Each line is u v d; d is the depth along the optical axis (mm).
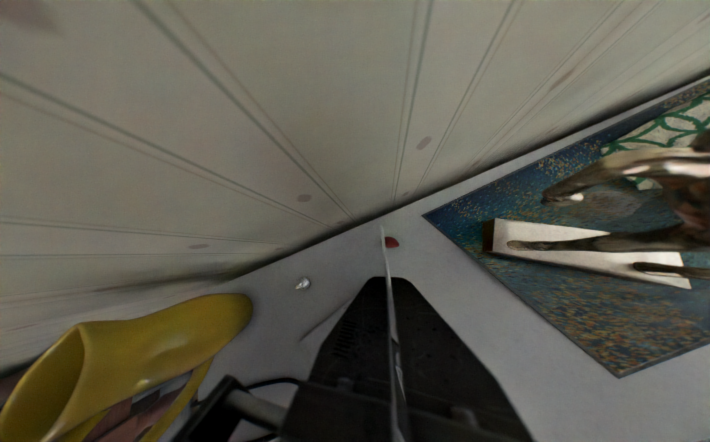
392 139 99
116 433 295
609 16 75
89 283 121
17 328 147
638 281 133
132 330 129
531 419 123
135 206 74
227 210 102
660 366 118
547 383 128
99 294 146
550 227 155
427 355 56
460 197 217
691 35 119
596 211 169
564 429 117
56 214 63
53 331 194
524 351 139
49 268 90
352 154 98
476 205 206
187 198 81
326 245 242
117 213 73
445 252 193
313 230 214
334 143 84
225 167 72
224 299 196
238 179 82
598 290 143
